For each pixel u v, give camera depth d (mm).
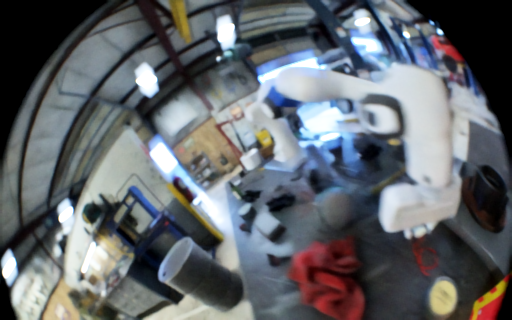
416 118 85
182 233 1635
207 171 5072
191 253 1072
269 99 395
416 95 64
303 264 300
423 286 135
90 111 1619
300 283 315
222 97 4321
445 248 130
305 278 267
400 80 71
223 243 2261
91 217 1239
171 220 1506
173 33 1368
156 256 2033
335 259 272
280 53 3511
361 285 231
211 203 4025
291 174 686
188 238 1232
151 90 3256
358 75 1602
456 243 108
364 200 363
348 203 295
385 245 247
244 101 4459
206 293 1122
